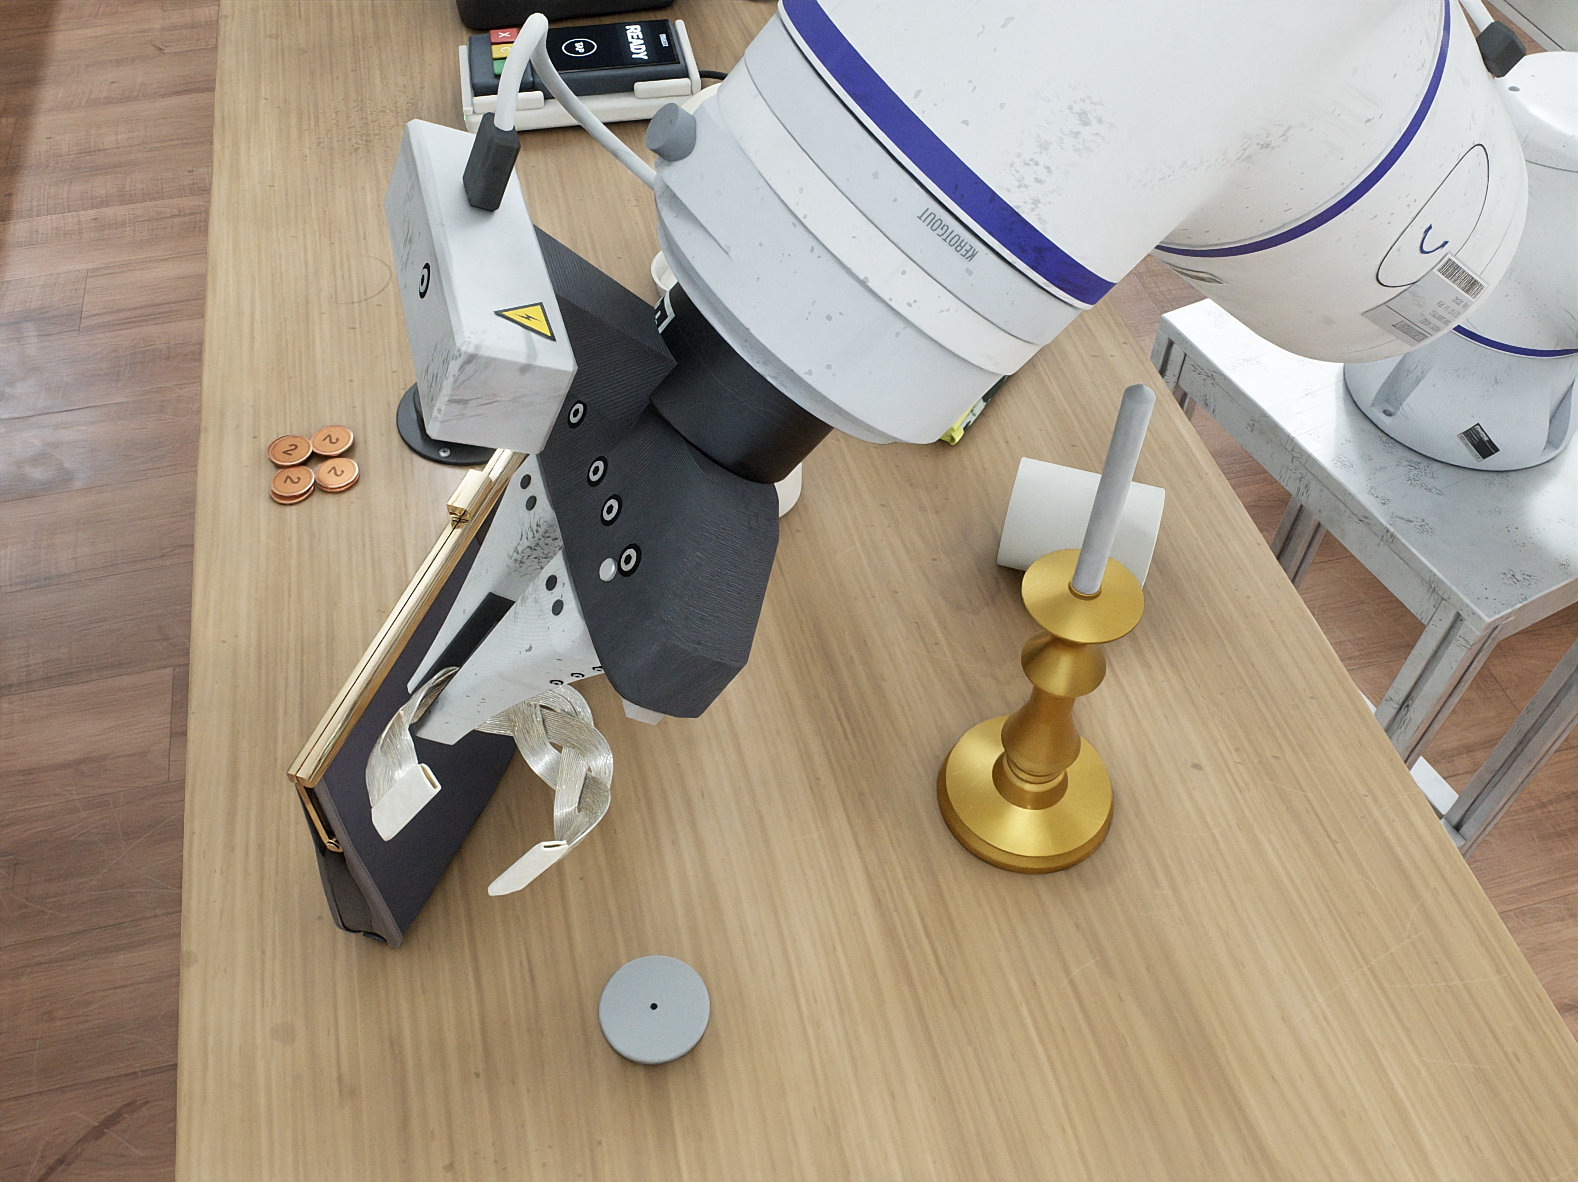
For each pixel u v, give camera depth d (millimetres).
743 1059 593
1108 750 701
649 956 596
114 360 2257
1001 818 656
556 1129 572
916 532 796
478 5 1136
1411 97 305
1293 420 1154
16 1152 1434
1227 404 1206
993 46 257
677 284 331
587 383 316
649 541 321
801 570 775
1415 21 292
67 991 1553
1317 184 309
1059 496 733
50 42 2929
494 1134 570
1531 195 965
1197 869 658
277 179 1014
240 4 1187
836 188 276
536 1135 570
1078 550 576
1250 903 646
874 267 280
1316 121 286
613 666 320
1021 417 861
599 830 665
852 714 712
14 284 2383
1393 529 1075
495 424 276
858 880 650
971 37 258
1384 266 361
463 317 266
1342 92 283
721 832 665
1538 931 1641
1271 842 668
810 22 278
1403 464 1123
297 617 746
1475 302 414
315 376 872
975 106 262
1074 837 653
